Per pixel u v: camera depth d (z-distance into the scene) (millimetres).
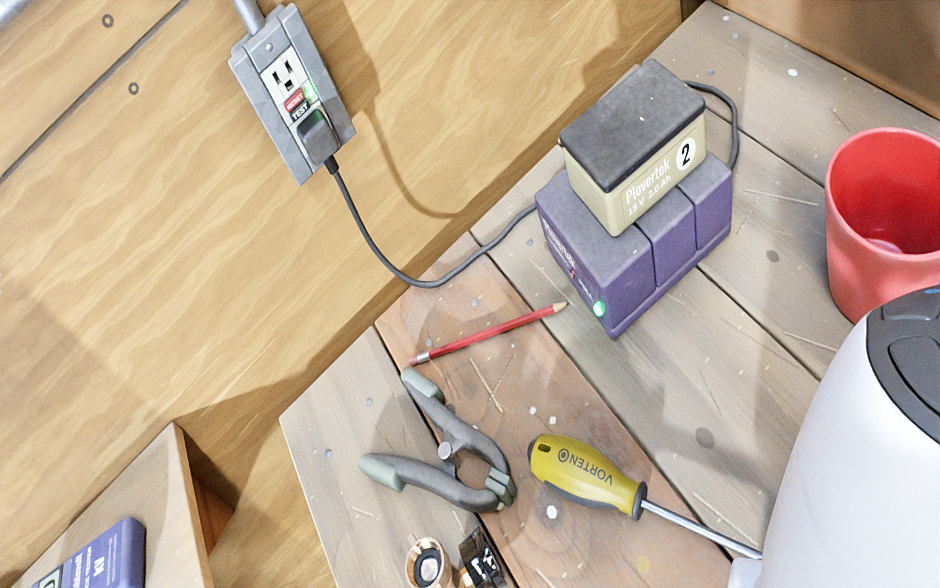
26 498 567
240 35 501
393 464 532
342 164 616
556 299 584
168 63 477
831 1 560
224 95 516
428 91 635
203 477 690
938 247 416
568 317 569
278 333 663
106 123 468
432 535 509
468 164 710
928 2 468
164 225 536
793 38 630
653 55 709
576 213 533
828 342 459
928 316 127
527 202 663
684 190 502
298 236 624
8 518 565
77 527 602
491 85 677
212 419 662
